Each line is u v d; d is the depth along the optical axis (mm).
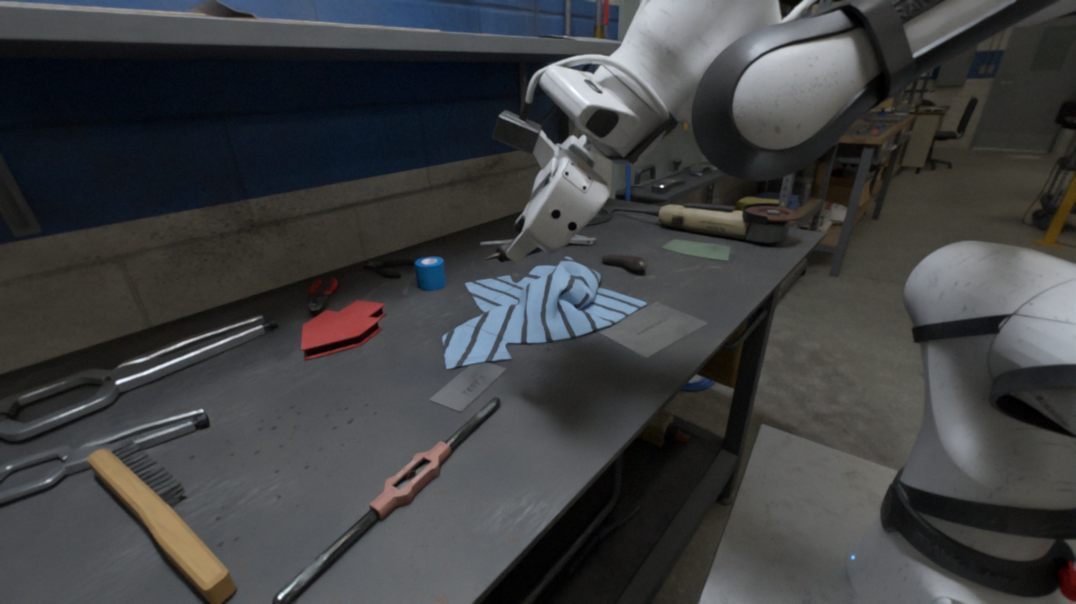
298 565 369
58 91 628
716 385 2002
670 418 1385
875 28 271
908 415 1794
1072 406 308
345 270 958
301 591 350
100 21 440
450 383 584
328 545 385
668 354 633
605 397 552
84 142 660
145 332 736
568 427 507
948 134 5860
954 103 7443
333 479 449
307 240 936
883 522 481
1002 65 6951
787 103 288
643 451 1371
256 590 352
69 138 648
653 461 1334
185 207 769
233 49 568
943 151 7380
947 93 7458
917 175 5791
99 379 594
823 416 1803
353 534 382
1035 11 270
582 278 804
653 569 1042
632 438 494
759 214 994
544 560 1069
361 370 620
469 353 645
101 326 729
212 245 813
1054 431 358
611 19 1473
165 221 754
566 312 712
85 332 717
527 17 1211
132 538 396
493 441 490
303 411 545
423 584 352
